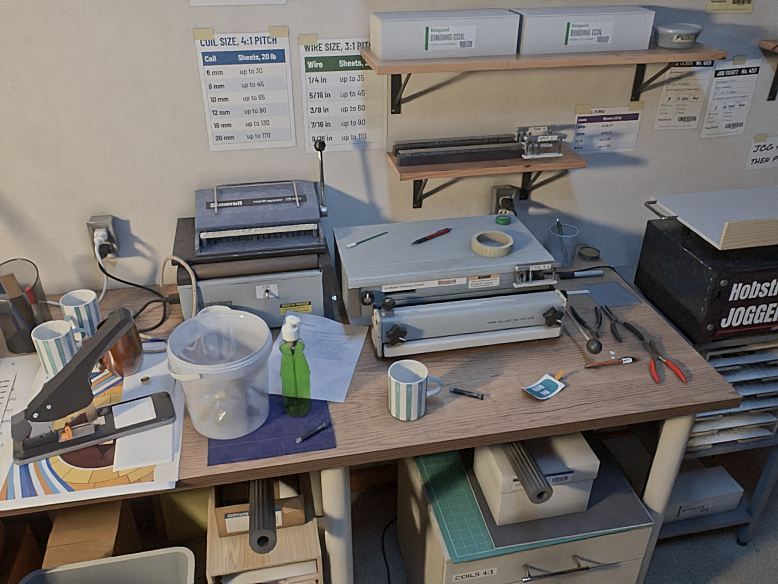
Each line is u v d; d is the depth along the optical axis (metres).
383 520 2.298
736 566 2.148
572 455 1.576
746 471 2.502
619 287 1.845
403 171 1.664
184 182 1.721
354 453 1.295
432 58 1.525
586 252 1.996
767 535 2.253
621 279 1.884
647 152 1.958
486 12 1.557
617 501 1.676
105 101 1.584
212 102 1.634
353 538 2.233
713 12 1.780
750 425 1.915
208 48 1.570
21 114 1.561
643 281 1.865
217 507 1.535
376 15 1.511
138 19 1.510
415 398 1.343
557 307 1.568
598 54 1.573
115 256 1.736
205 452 1.295
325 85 1.669
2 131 1.571
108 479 1.232
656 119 1.907
